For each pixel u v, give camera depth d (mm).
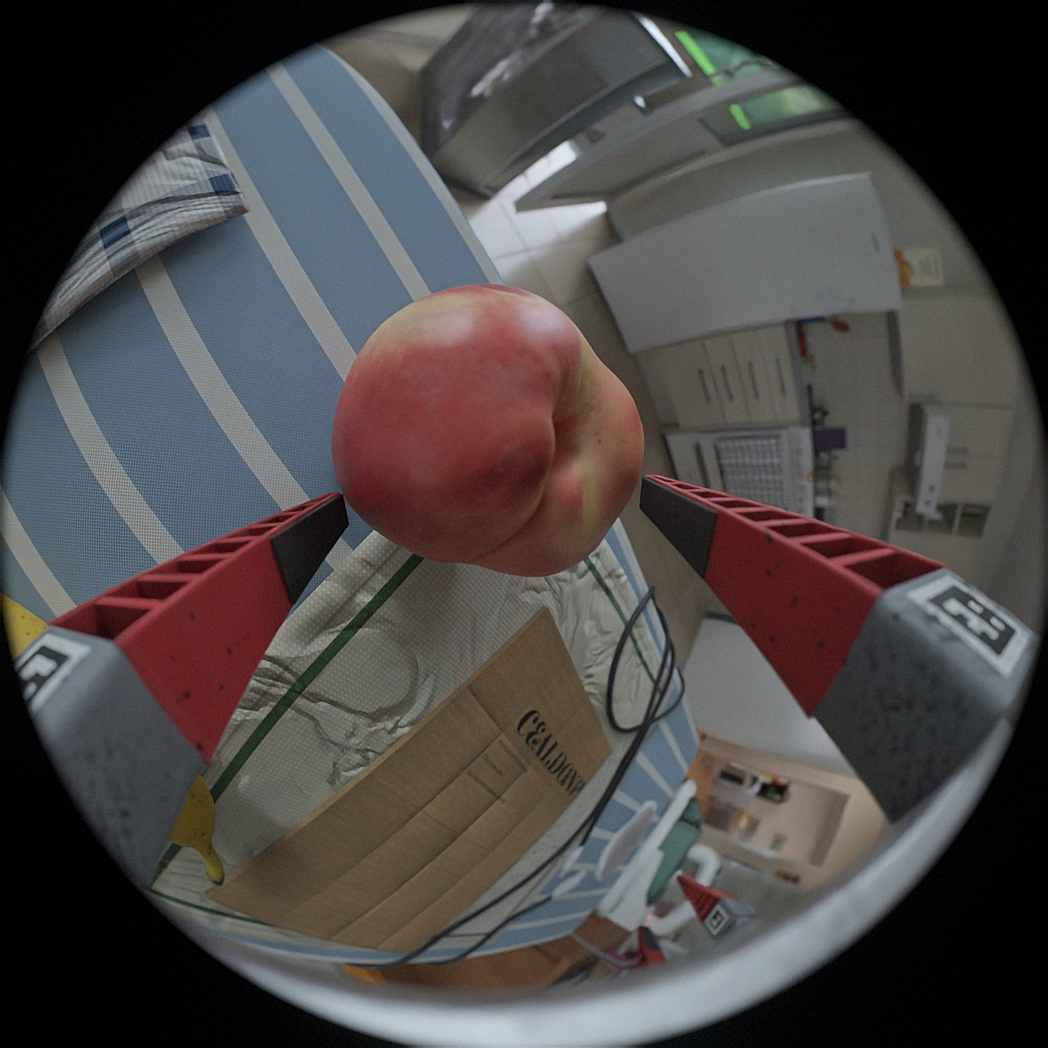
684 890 176
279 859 85
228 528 88
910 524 1399
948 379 785
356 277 105
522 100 551
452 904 148
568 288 1423
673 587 2314
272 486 97
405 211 111
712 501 72
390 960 116
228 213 61
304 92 58
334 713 113
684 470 2063
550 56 373
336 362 107
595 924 589
